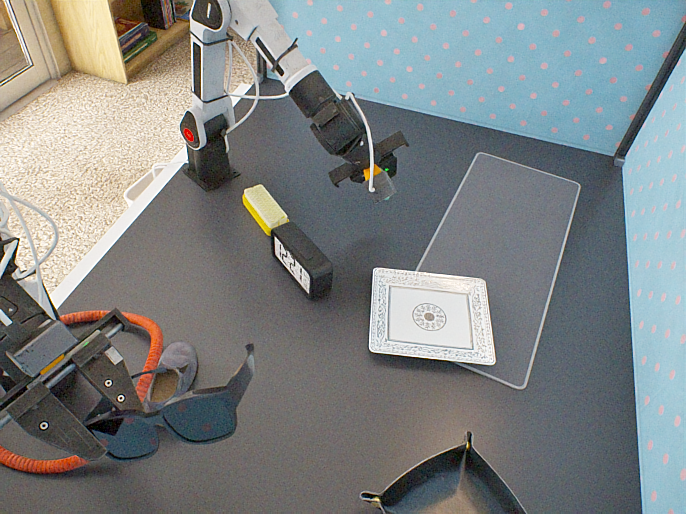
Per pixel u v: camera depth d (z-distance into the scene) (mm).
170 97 2784
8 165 2350
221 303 929
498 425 804
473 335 897
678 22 1060
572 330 931
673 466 687
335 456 759
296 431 781
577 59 1167
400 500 710
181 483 723
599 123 1247
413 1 1193
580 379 866
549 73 1206
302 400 814
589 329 935
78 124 2581
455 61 1255
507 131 1334
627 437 803
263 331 895
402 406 817
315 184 1157
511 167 1232
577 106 1236
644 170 1105
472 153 1265
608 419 821
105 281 947
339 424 792
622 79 1165
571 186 1197
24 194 2231
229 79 986
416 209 1121
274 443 767
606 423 816
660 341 820
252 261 998
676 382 738
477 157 1251
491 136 1317
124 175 2348
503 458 770
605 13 1090
